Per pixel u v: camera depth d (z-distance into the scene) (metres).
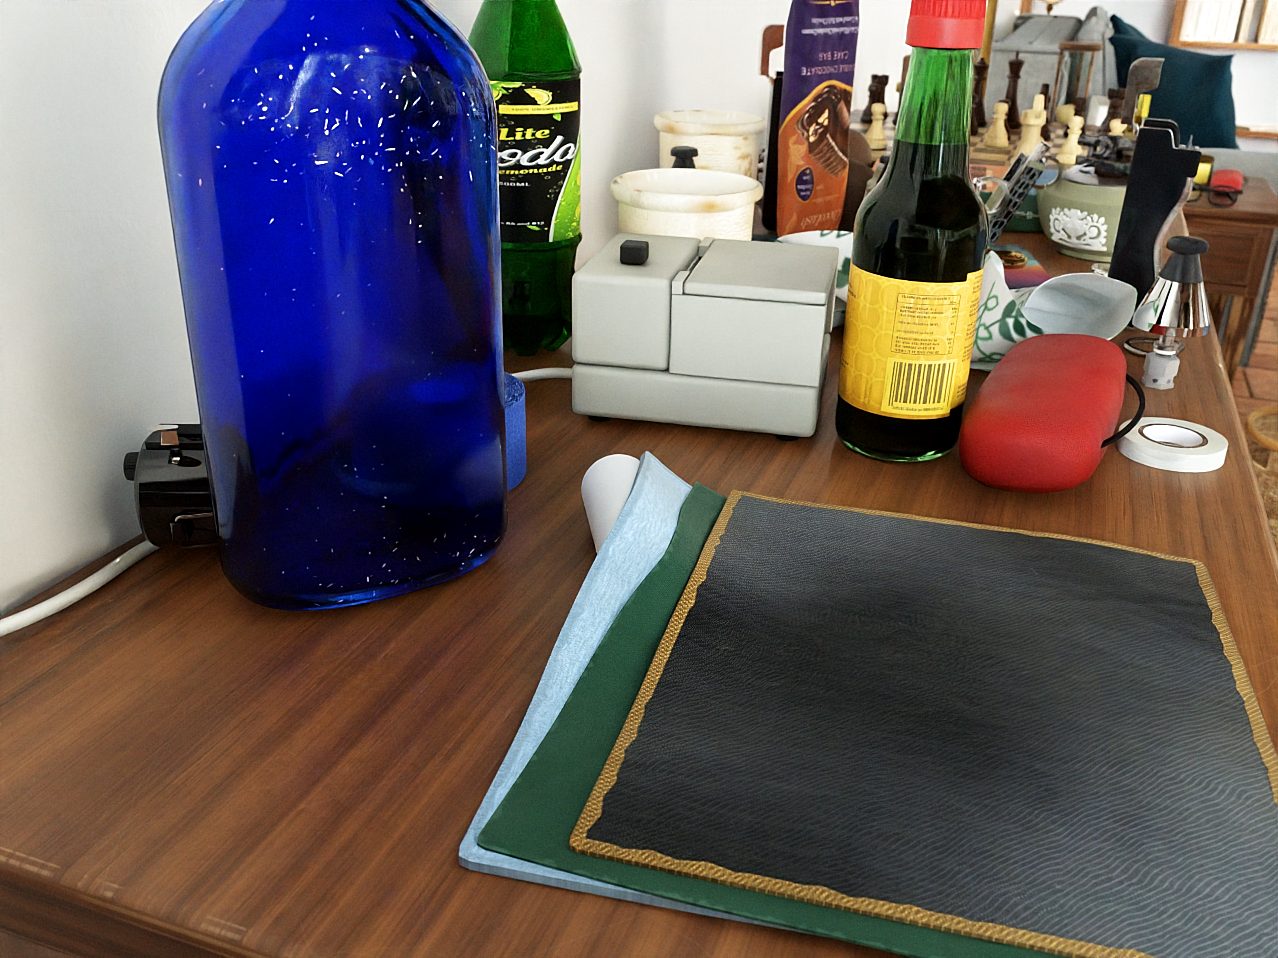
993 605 0.406
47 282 0.397
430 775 0.325
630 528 0.394
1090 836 0.302
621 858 0.290
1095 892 0.284
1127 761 0.330
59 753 0.330
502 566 0.435
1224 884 0.288
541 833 0.300
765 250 0.584
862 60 1.733
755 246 0.591
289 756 0.331
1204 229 2.376
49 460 0.410
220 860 0.294
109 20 0.404
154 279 0.444
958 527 0.462
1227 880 0.289
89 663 0.371
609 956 0.269
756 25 1.166
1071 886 0.285
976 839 0.300
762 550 0.435
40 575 0.415
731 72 1.112
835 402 0.601
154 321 0.448
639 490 0.416
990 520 0.480
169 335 0.456
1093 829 0.304
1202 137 2.913
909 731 0.340
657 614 0.379
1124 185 0.856
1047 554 0.442
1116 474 0.526
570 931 0.275
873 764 0.326
